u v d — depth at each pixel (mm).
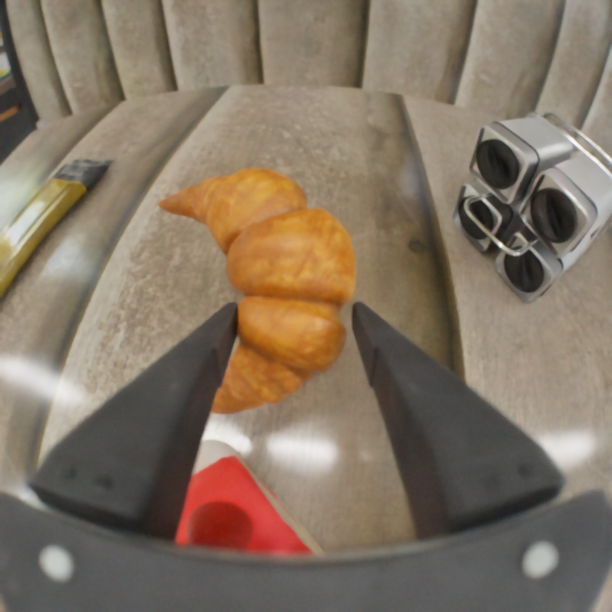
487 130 192
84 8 276
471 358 212
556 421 182
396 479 172
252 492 112
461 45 344
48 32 292
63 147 401
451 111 428
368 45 382
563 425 180
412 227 277
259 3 330
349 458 180
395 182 312
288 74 444
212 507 95
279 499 154
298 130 367
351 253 147
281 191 147
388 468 176
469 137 381
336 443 185
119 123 419
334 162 328
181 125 389
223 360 122
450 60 373
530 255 207
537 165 176
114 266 256
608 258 271
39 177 357
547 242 188
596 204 145
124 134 392
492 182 213
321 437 187
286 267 133
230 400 144
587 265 263
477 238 259
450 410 75
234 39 388
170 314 231
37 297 239
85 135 413
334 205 291
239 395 145
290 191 150
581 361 206
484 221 246
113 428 65
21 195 337
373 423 191
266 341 133
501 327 225
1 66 470
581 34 222
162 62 417
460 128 394
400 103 427
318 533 156
